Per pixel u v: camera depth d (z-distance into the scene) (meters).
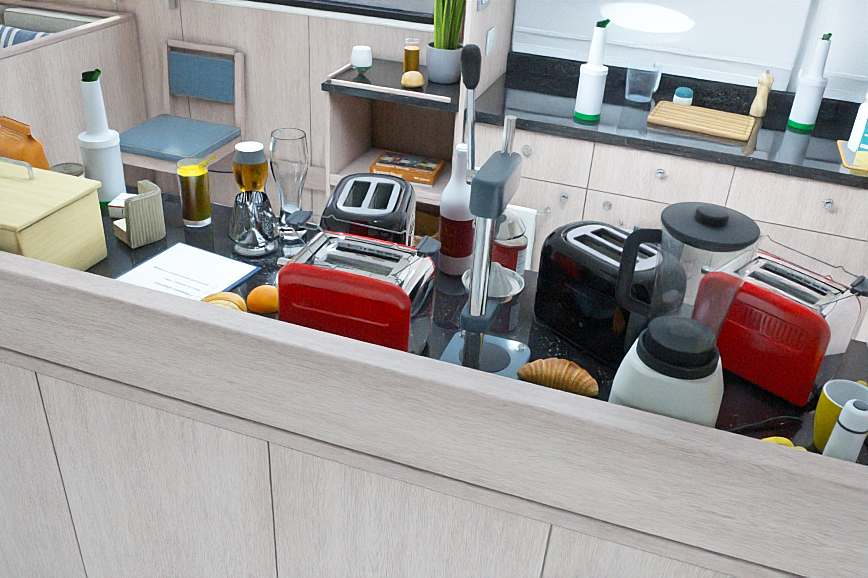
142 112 3.905
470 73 1.110
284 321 1.407
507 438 1.213
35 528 1.793
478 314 1.274
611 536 1.232
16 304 1.446
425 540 1.380
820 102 2.748
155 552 1.674
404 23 3.348
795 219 2.558
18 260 1.430
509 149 1.239
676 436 1.116
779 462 1.081
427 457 1.286
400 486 1.337
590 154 2.682
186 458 1.491
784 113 2.934
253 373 1.326
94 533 1.719
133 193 2.003
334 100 3.131
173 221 1.882
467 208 1.650
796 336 1.343
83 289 1.359
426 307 1.435
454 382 1.195
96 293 1.351
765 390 1.418
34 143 1.846
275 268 1.717
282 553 1.530
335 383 1.276
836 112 2.873
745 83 2.941
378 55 3.404
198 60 3.650
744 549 1.165
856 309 1.380
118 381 1.456
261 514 1.495
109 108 3.673
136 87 3.821
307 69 3.544
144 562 1.707
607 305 1.424
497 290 1.343
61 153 3.445
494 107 2.777
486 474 1.261
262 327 1.291
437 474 1.299
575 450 1.181
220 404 1.389
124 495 1.614
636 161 2.641
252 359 1.312
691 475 1.134
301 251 1.403
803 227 2.561
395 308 1.322
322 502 1.422
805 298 1.402
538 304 1.575
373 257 1.428
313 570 1.523
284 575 1.562
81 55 3.430
